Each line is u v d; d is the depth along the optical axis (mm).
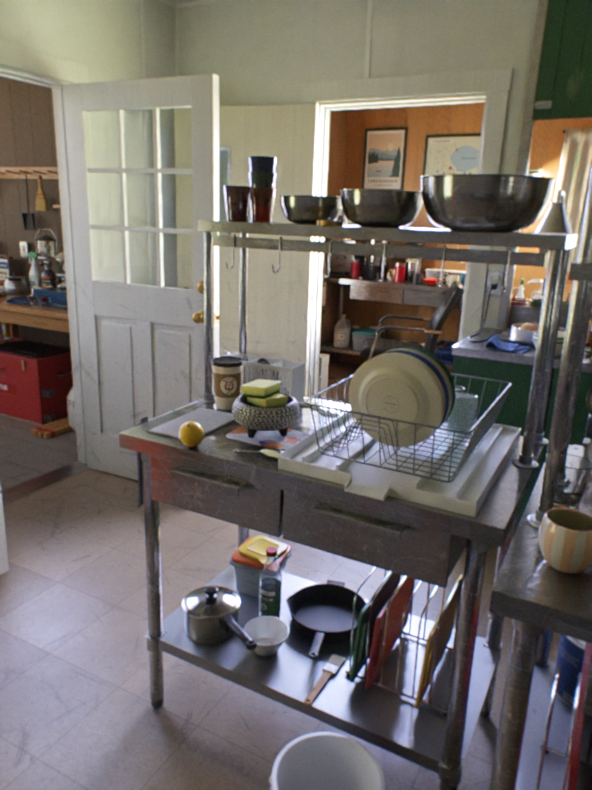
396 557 1325
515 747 1084
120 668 2044
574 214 5060
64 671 2024
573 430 2559
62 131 3157
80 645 2144
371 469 1426
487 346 2669
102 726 1816
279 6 3353
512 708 1066
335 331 5873
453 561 1357
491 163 3013
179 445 1560
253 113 3440
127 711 1872
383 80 3165
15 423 4289
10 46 2766
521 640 1030
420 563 1301
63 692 1937
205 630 1777
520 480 1421
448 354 5464
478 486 1352
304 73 3370
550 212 2661
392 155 5714
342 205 1618
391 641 1745
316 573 2617
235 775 1673
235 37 3513
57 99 3126
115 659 2083
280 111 3386
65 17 3009
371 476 1389
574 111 2774
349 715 1558
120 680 1992
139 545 2788
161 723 1832
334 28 3241
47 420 4270
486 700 1867
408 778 1683
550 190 1394
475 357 2655
